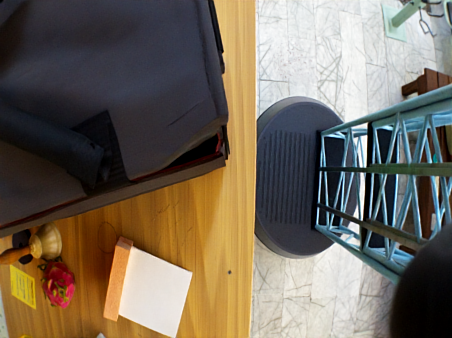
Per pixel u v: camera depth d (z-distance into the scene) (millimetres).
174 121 117
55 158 98
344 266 1249
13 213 121
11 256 326
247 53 444
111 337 460
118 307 412
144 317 438
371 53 1223
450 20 1178
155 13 114
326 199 839
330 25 1225
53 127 97
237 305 454
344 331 1256
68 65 111
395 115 450
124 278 412
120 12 112
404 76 1222
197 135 120
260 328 1263
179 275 441
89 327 460
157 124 116
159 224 453
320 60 1230
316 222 922
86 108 108
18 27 104
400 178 1234
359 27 1222
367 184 566
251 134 447
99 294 458
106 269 457
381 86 1226
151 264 435
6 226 161
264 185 945
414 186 384
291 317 1259
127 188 167
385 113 484
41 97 104
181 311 445
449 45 1130
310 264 1252
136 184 159
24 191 119
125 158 118
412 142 1228
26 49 109
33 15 105
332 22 1224
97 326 460
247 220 450
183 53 115
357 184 620
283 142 942
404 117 420
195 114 117
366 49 1224
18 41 107
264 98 1240
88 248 457
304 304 1256
